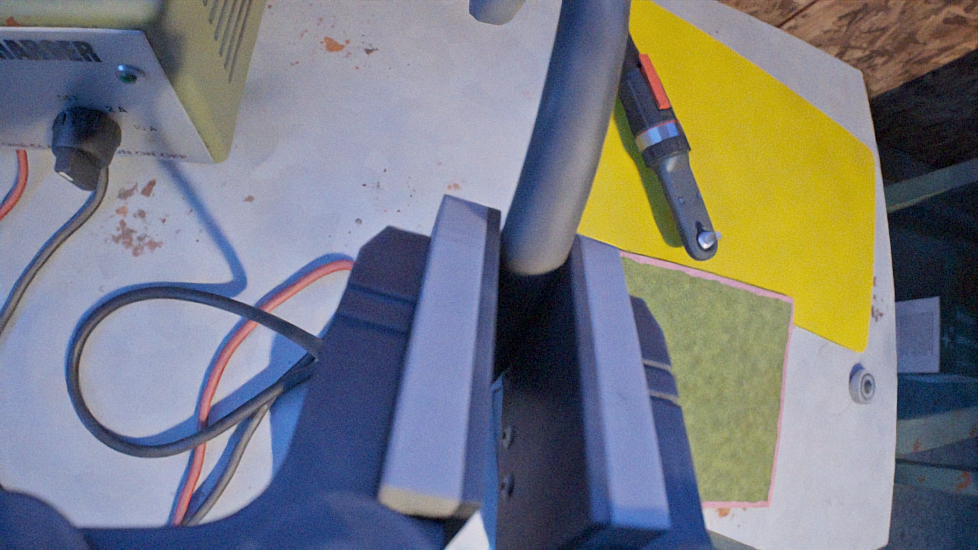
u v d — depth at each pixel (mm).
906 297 868
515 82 361
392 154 325
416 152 330
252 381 279
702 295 379
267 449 276
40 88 170
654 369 53
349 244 308
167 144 241
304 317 294
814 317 421
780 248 417
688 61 414
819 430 413
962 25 540
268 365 283
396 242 54
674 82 404
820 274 431
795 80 469
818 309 424
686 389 365
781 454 394
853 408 432
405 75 335
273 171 299
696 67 416
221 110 243
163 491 252
